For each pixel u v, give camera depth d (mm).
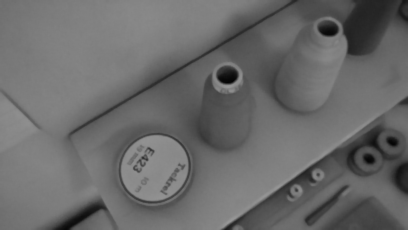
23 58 271
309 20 434
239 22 414
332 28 305
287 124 378
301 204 782
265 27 433
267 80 402
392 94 388
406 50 410
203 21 371
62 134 382
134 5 296
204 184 355
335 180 801
